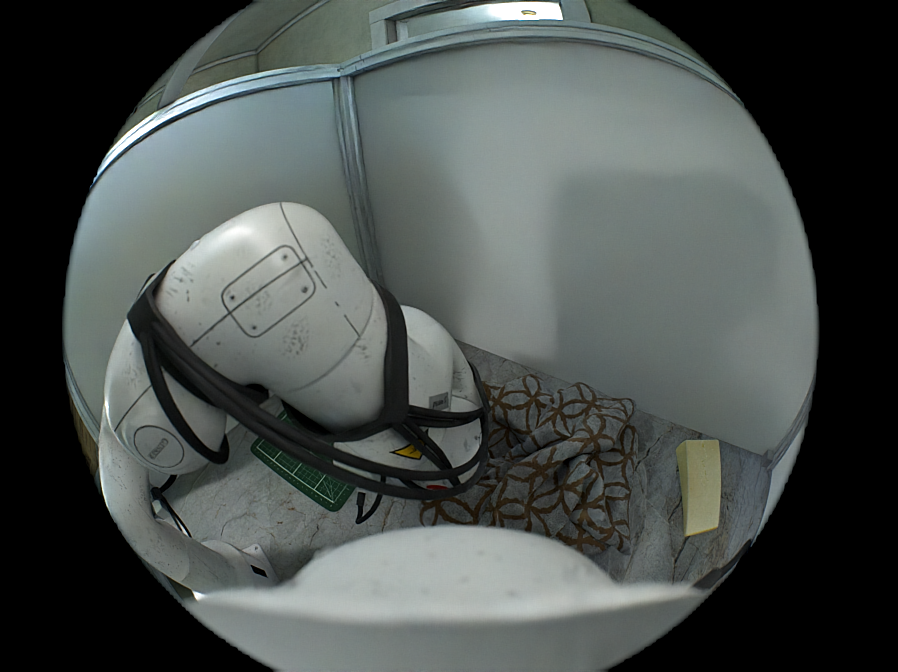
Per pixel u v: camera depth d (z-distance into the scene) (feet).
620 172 0.994
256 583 0.725
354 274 0.432
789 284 0.611
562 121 1.009
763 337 0.835
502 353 1.975
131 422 0.244
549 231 1.348
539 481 0.936
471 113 1.208
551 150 1.117
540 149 1.142
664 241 1.026
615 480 0.976
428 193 1.624
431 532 0.177
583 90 0.869
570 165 1.108
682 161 0.791
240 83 0.897
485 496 0.975
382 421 0.457
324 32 3.823
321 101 1.397
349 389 0.450
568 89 0.902
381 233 2.024
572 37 0.668
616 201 1.075
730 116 0.474
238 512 1.171
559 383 1.773
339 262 0.398
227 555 0.779
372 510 0.821
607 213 1.130
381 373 0.485
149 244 0.925
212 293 0.287
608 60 0.710
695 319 1.085
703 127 0.631
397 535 0.177
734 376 1.031
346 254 0.426
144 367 0.262
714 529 0.805
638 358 1.388
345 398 0.457
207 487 1.258
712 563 0.631
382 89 1.355
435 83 1.192
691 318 1.098
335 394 0.443
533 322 1.696
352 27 3.539
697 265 0.970
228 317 0.301
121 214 0.711
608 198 1.090
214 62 3.905
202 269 0.287
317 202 1.695
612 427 1.037
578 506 0.877
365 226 1.964
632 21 1.429
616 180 1.024
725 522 0.796
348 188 1.821
